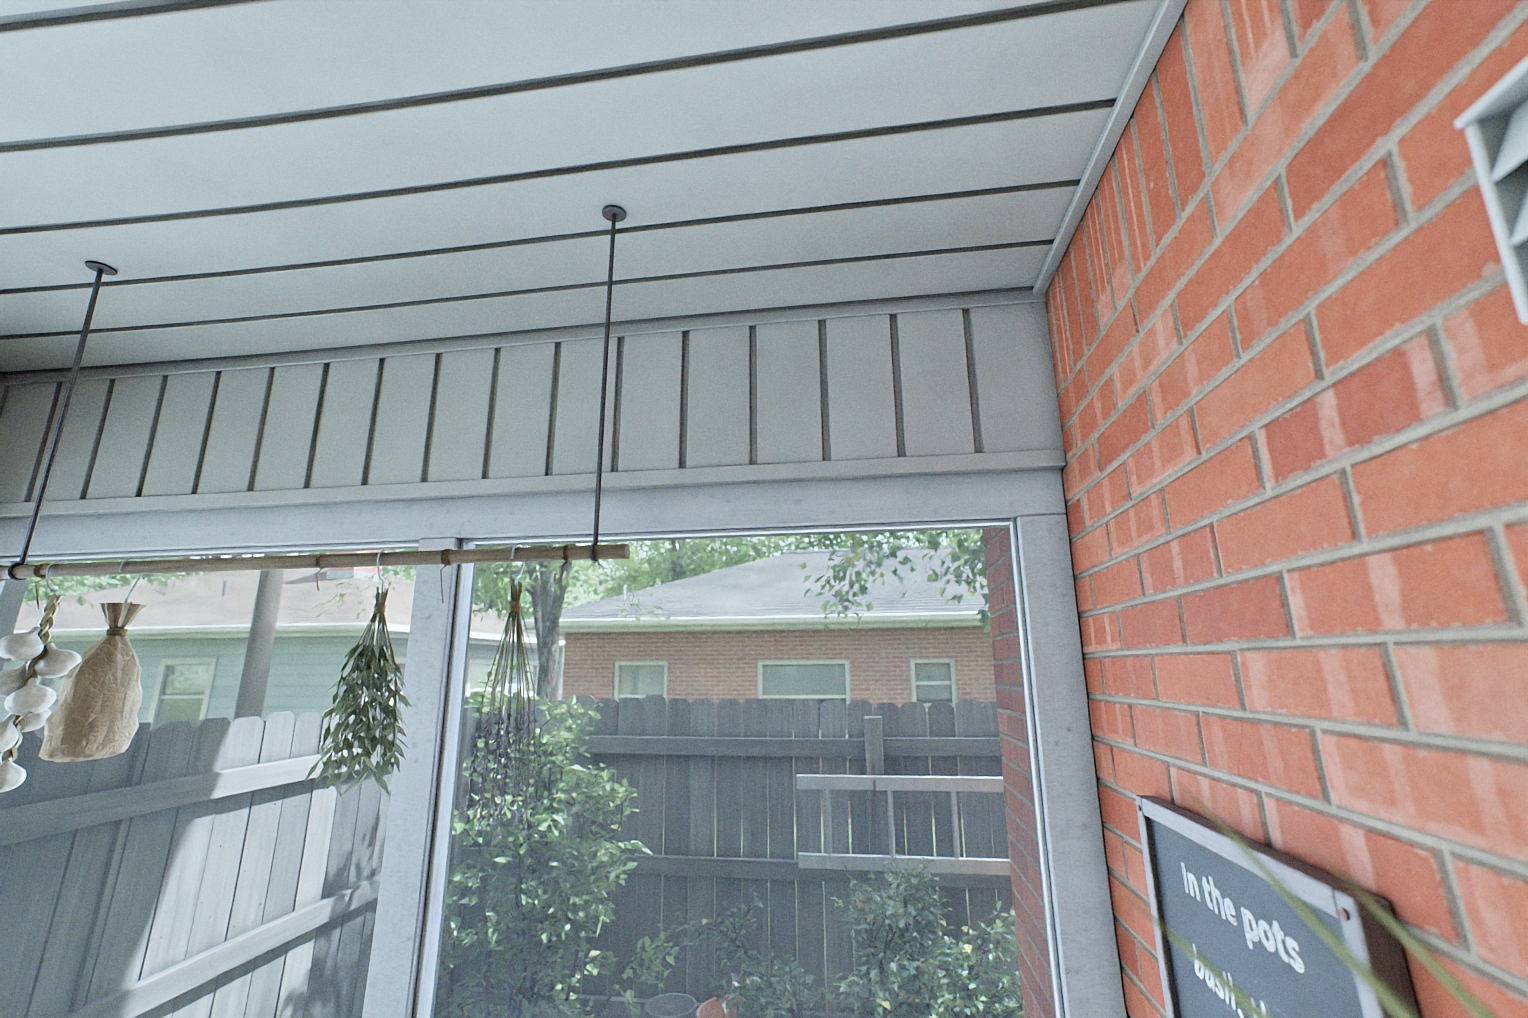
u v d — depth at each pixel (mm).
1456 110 438
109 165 1003
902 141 957
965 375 1325
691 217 1118
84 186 1047
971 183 1041
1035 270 1271
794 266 1263
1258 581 657
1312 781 594
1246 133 656
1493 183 384
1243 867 676
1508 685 417
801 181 1036
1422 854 486
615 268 1258
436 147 961
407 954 1252
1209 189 724
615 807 3583
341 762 945
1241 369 671
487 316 1424
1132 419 942
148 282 1301
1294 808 621
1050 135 948
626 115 909
